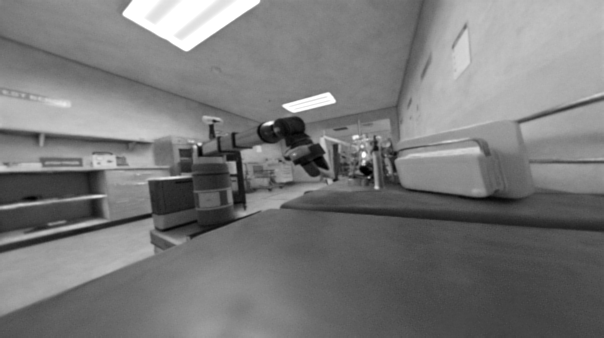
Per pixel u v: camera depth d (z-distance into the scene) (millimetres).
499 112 707
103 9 1426
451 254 130
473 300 87
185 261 143
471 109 915
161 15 1502
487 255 126
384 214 269
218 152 784
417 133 2275
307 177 5622
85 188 2000
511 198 289
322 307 88
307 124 5495
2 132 1574
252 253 150
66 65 1959
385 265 121
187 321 85
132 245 1296
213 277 119
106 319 89
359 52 2166
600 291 88
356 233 181
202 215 999
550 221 193
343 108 4263
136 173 1994
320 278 111
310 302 92
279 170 4871
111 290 112
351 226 202
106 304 99
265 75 2566
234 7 1468
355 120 4791
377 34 1882
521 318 76
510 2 602
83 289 114
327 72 2584
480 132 293
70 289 117
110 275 129
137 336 78
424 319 78
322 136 2151
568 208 220
